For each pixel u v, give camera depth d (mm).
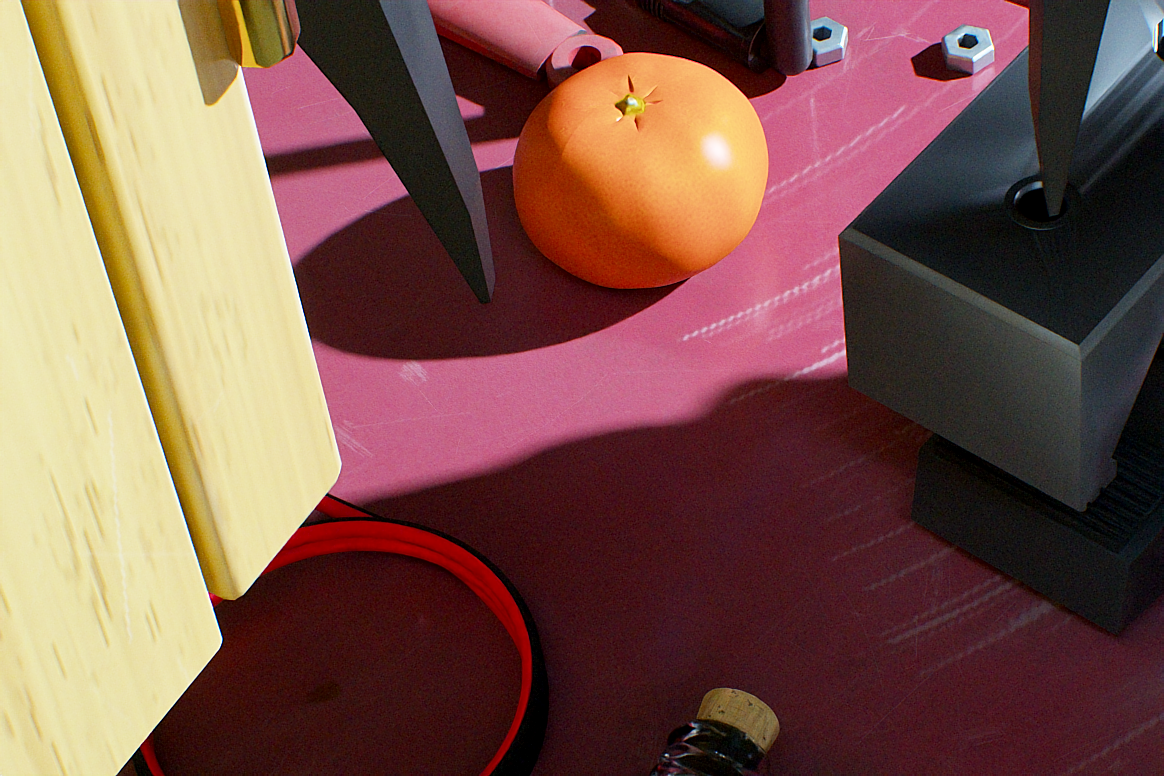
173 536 283
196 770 635
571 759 628
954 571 646
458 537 664
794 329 690
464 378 691
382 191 727
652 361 688
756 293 697
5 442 256
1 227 246
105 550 274
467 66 749
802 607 645
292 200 728
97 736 284
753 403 678
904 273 564
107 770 287
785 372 683
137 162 258
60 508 266
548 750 630
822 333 688
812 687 633
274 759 635
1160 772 613
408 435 682
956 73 732
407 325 702
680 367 686
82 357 261
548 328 697
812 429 672
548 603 652
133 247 262
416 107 487
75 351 260
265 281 281
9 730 272
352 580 660
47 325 256
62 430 263
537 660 627
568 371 689
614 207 675
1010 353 559
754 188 687
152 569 282
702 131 679
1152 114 578
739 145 684
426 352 696
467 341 697
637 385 685
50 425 261
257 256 278
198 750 638
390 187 728
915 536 653
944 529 641
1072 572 623
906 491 660
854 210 709
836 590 646
